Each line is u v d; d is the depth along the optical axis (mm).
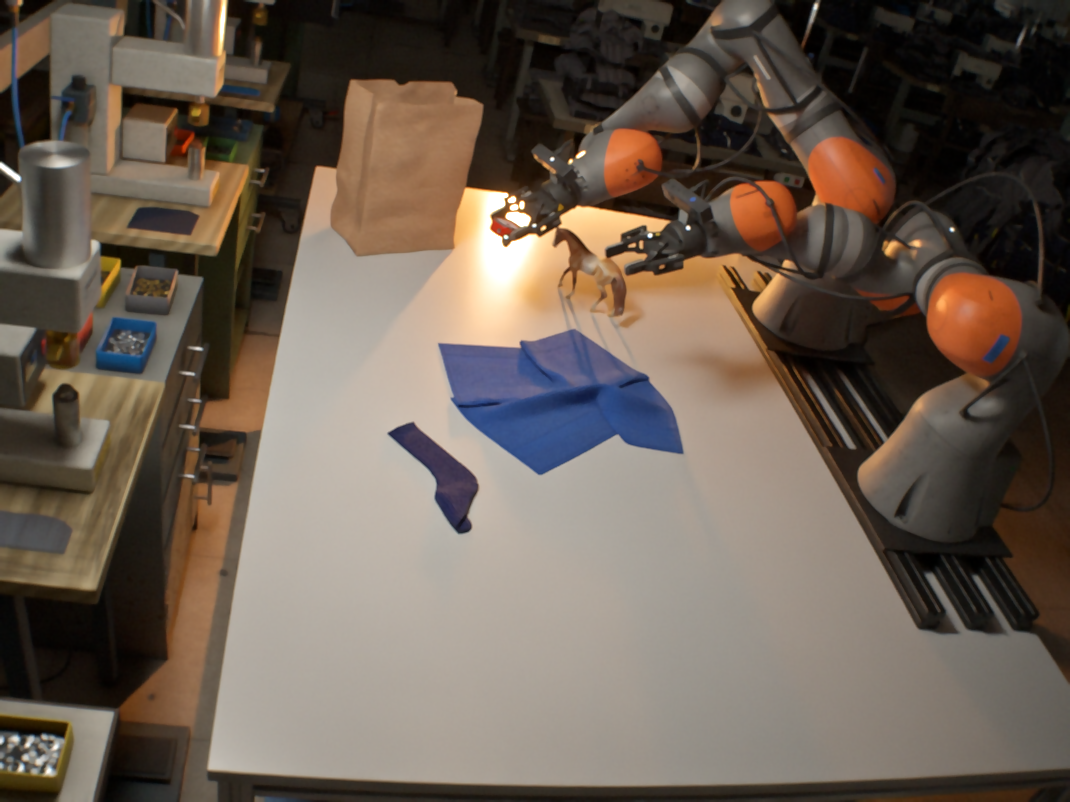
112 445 1429
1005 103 7049
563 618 1312
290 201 3852
